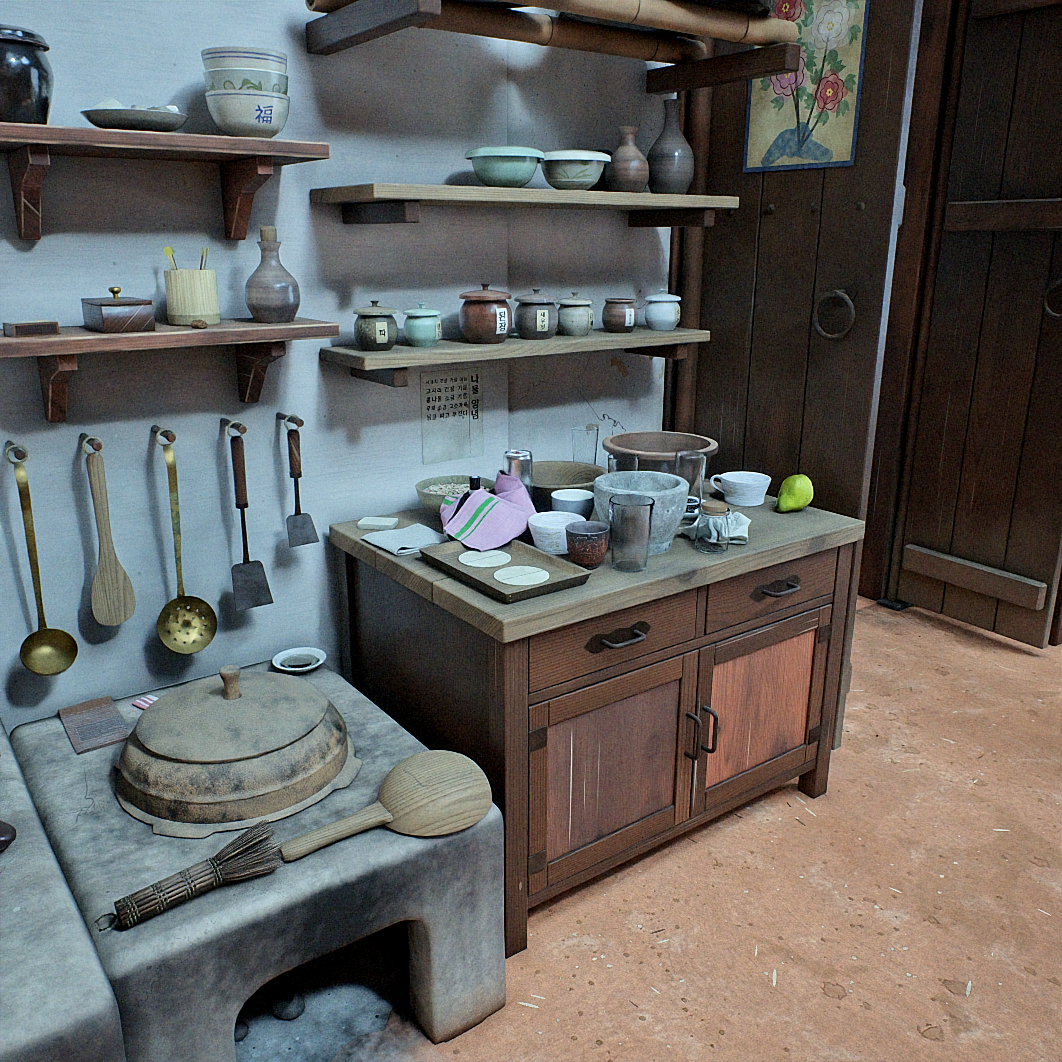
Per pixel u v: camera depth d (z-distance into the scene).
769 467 2.174
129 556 1.662
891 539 3.097
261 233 1.547
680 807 1.770
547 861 1.598
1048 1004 1.493
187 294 1.500
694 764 1.764
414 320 1.760
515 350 1.809
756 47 2.001
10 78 1.261
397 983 1.531
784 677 1.879
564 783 1.577
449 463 2.011
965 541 2.857
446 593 1.510
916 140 2.769
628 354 2.255
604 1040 1.424
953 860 1.838
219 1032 1.178
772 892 1.747
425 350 1.724
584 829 1.634
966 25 2.612
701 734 1.699
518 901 1.568
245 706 1.433
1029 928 1.657
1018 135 2.537
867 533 3.134
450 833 1.335
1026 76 2.496
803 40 1.912
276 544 1.821
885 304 1.888
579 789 1.602
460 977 1.404
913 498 2.979
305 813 1.367
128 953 1.101
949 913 1.694
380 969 1.561
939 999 1.502
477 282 1.946
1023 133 2.525
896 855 1.853
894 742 2.269
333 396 1.818
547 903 1.718
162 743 1.362
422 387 1.926
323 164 1.700
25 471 1.468
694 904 1.716
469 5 1.677
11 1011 0.914
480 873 1.378
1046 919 1.679
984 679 2.595
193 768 1.334
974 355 2.737
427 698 1.689
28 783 1.456
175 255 1.589
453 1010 1.411
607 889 1.755
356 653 1.907
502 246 1.961
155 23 1.490
